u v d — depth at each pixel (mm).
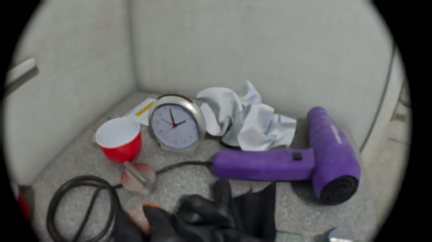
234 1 342
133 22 439
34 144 238
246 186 263
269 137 314
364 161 407
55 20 221
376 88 309
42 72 235
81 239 167
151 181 249
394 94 275
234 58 418
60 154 301
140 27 443
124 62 473
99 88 406
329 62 338
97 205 221
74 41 292
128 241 152
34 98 228
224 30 388
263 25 353
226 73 445
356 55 298
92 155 309
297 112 434
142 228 201
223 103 342
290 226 199
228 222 188
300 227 195
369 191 215
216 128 329
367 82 315
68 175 259
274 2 314
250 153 266
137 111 441
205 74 464
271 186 208
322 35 313
